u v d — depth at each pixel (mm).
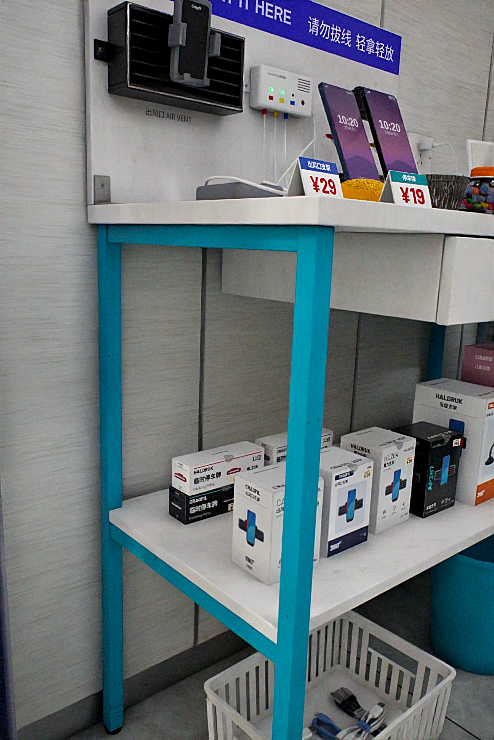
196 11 811
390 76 1209
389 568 809
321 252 573
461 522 954
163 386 1020
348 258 804
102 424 931
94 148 850
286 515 637
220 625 1208
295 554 633
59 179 847
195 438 1083
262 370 1157
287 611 652
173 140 927
